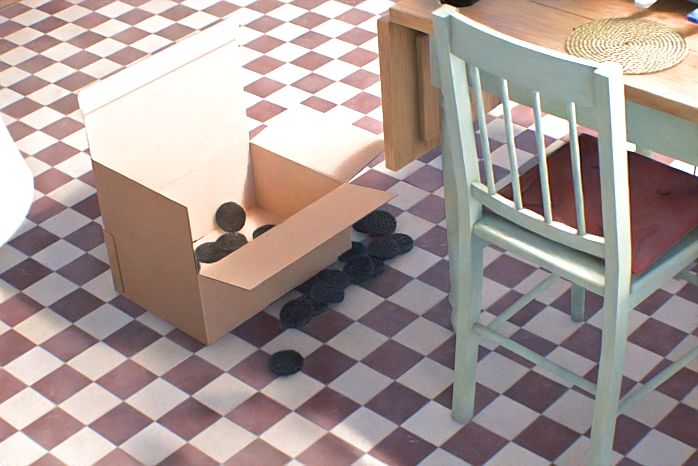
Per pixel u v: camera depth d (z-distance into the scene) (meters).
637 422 2.725
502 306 3.071
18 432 2.832
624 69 2.325
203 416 2.836
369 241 3.319
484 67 2.243
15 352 3.057
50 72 4.195
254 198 3.460
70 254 3.364
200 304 2.967
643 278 2.354
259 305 3.101
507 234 2.489
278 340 3.028
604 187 2.203
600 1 2.564
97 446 2.781
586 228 2.445
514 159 2.329
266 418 2.818
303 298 3.133
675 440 2.673
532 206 2.515
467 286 2.607
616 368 2.414
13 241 3.430
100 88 2.974
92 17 4.506
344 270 3.200
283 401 2.858
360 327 3.045
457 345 2.685
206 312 2.979
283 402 2.856
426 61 2.731
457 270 2.898
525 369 2.886
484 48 2.224
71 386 2.945
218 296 2.990
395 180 3.538
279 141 3.350
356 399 2.847
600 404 2.455
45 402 2.907
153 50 4.265
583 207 2.494
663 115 2.335
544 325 3.003
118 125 3.048
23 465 2.748
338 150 3.278
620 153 2.160
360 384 2.886
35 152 3.793
